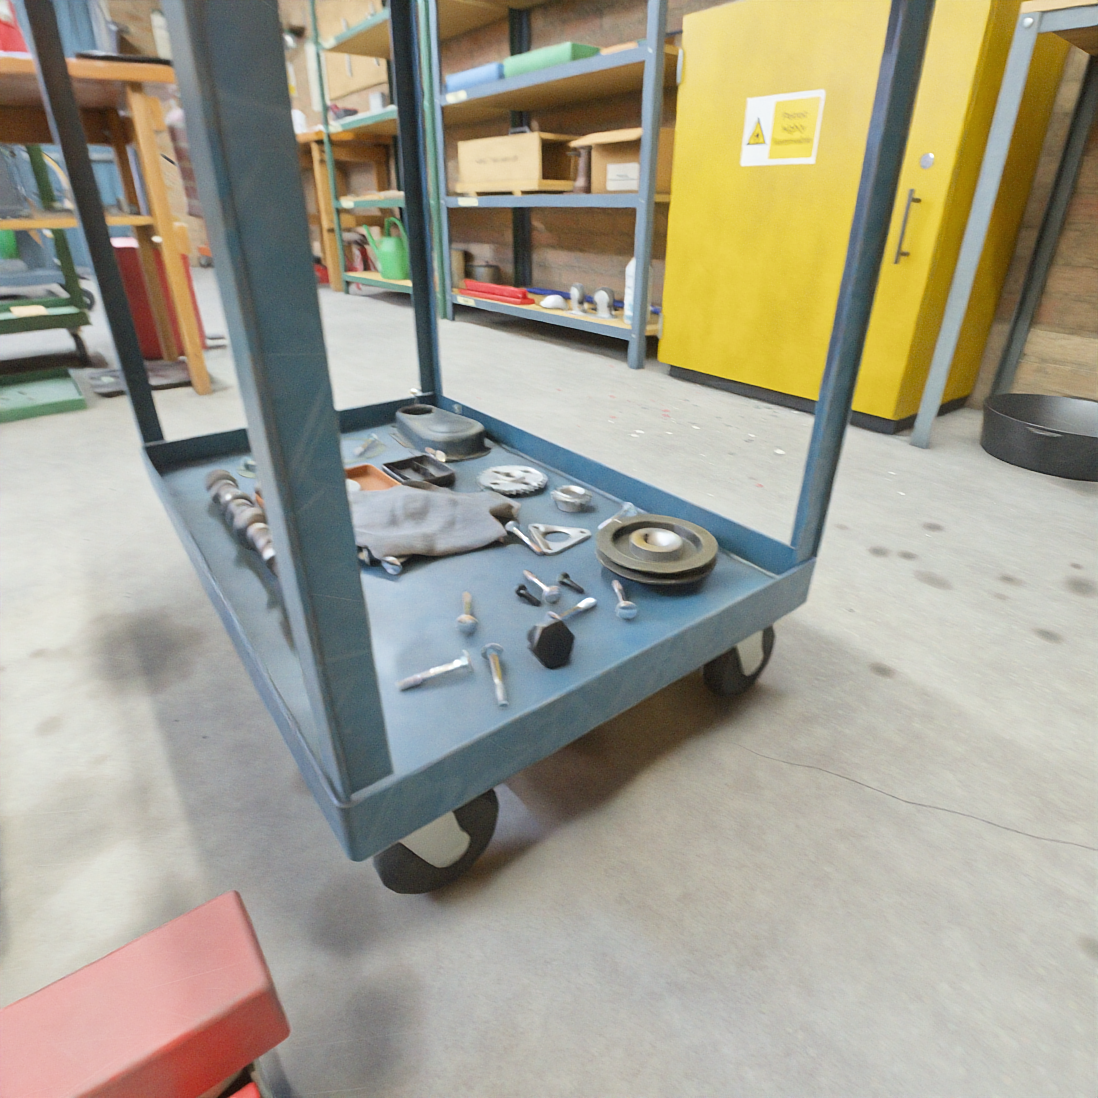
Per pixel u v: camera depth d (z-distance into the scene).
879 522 1.046
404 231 3.185
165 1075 0.256
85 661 0.709
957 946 0.436
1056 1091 0.357
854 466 1.274
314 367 0.241
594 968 0.426
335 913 0.458
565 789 0.561
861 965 0.426
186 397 1.706
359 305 3.311
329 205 3.622
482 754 0.382
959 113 1.141
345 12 3.617
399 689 0.465
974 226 1.179
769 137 1.441
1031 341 1.520
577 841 0.514
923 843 0.511
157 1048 0.250
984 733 0.621
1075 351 1.455
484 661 0.498
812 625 0.785
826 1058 0.377
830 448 0.516
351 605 0.291
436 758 0.361
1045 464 1.238
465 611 0.541
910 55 0.392
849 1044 0.384
